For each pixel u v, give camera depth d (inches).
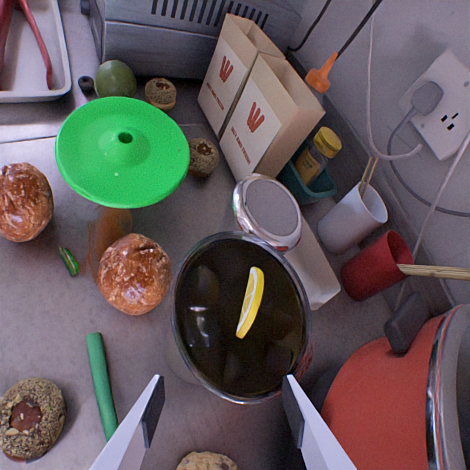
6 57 12.44
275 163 13.53
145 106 11.33
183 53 15.44
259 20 15.43
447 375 5.02
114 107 10.63
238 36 12.23
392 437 5.20
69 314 8.91
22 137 10.89
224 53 13.53
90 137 9.57
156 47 14.22
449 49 11.18
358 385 7.45
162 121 11.43
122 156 9.59
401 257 14.10
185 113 16.43
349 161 17.20
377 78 14.75
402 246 13.95
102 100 10.38
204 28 14.48
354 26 14.93
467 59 10.72
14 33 13.48
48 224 9.89
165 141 11.08
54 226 9.97
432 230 14.11
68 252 9.30
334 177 18.61
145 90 14.79
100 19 11.96
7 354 7.41
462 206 12.33
